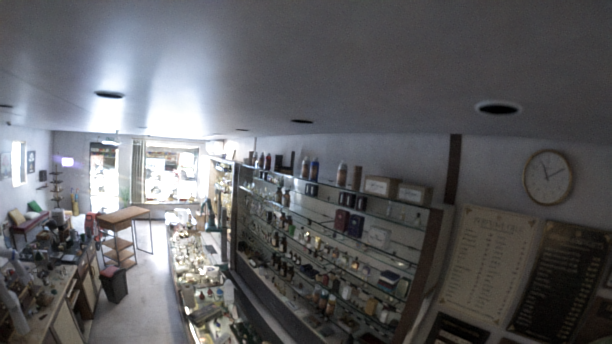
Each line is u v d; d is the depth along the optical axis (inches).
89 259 75.97
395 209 64.62
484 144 42.97
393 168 66.26
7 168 76.61
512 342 27.59
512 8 6.77
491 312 34.87
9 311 17.53
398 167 64.76
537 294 26.44
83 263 67.03
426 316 50.54
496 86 17.28
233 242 153.03
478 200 43.86
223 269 144.54
